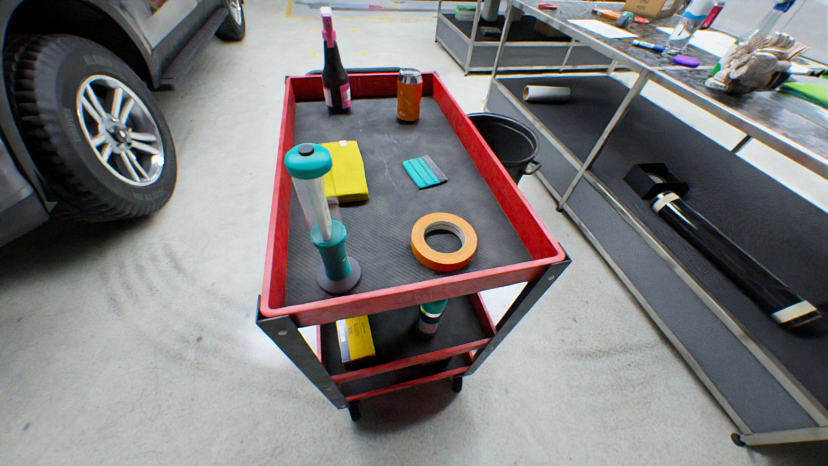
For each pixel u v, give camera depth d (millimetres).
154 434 900
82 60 1097
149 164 1476
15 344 1040
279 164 544
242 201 1602
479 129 1512
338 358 720
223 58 2920
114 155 1286
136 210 1292
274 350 1095
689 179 1485
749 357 923
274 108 2308
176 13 1856
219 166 1788
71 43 1068
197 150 1882
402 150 711
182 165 1772
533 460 923
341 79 745
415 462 901
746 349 929
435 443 937
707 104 935
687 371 1142
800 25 3119
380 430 951
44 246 1325
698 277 1064
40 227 1394
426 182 619
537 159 1840
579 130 1750
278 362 1068
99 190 1108
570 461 927
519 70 3233
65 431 887
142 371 1015
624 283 1406
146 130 1482
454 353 733
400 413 987
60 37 1042
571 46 3035
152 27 1570
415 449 923
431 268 486
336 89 757
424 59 3260
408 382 870
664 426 1009
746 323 949
